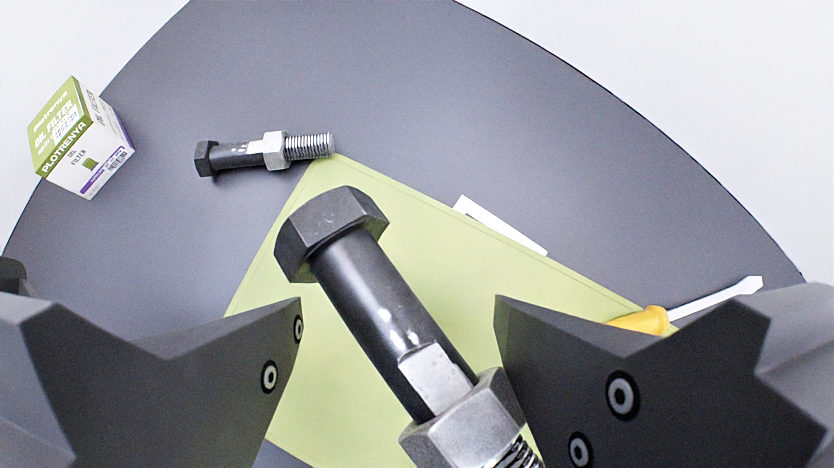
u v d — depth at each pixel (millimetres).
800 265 254
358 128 292
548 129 293
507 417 72
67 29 225
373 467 226
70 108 217
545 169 284
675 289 259
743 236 270
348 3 330
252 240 269
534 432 71
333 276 90
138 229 271
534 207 276
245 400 65
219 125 295
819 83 133
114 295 256
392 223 270
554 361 65
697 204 278
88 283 258
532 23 298
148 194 279
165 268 263
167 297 257
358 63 309
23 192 268
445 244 266
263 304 255
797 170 196
